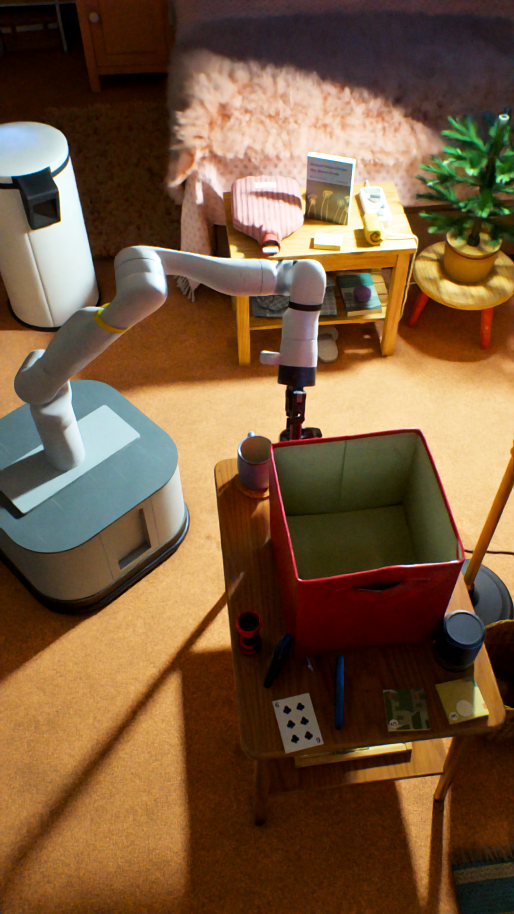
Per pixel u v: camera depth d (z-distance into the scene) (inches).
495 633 70.14
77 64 154.43
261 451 64.56
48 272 99.14
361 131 92.90
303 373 60.51
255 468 61.67
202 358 103.20
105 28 138.92
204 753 71.41
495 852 65.91
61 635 78.65
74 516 73.20
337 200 89.83
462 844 66.67
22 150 90.70
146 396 98.97
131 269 55.21
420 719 52.38
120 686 75.35
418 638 55.31
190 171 95.09
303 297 59.00
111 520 72.92
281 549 52.66
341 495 58.62
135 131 136.70
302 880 64.97
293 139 92.39
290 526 59.13
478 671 54.80
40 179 88.57
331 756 63.82
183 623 79.46
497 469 91.71
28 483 75.10
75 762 70.92
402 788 69.50
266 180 93.30
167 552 83.41
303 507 59.28
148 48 142.23
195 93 95.37
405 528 59.75
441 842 66.77
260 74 94.17
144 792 69.30
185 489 89.92
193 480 90.72
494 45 97.97
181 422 96.26
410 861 65.85
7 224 93.38
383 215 91.16
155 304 56.46
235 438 94.66
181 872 65.35
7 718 73.42
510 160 86.05
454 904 63.88
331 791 69.35
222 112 91.88
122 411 81.38
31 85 149.14
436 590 49.88
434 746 64.86
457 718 52.42
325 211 91.43
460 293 97.58
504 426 95.84
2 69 153.14
